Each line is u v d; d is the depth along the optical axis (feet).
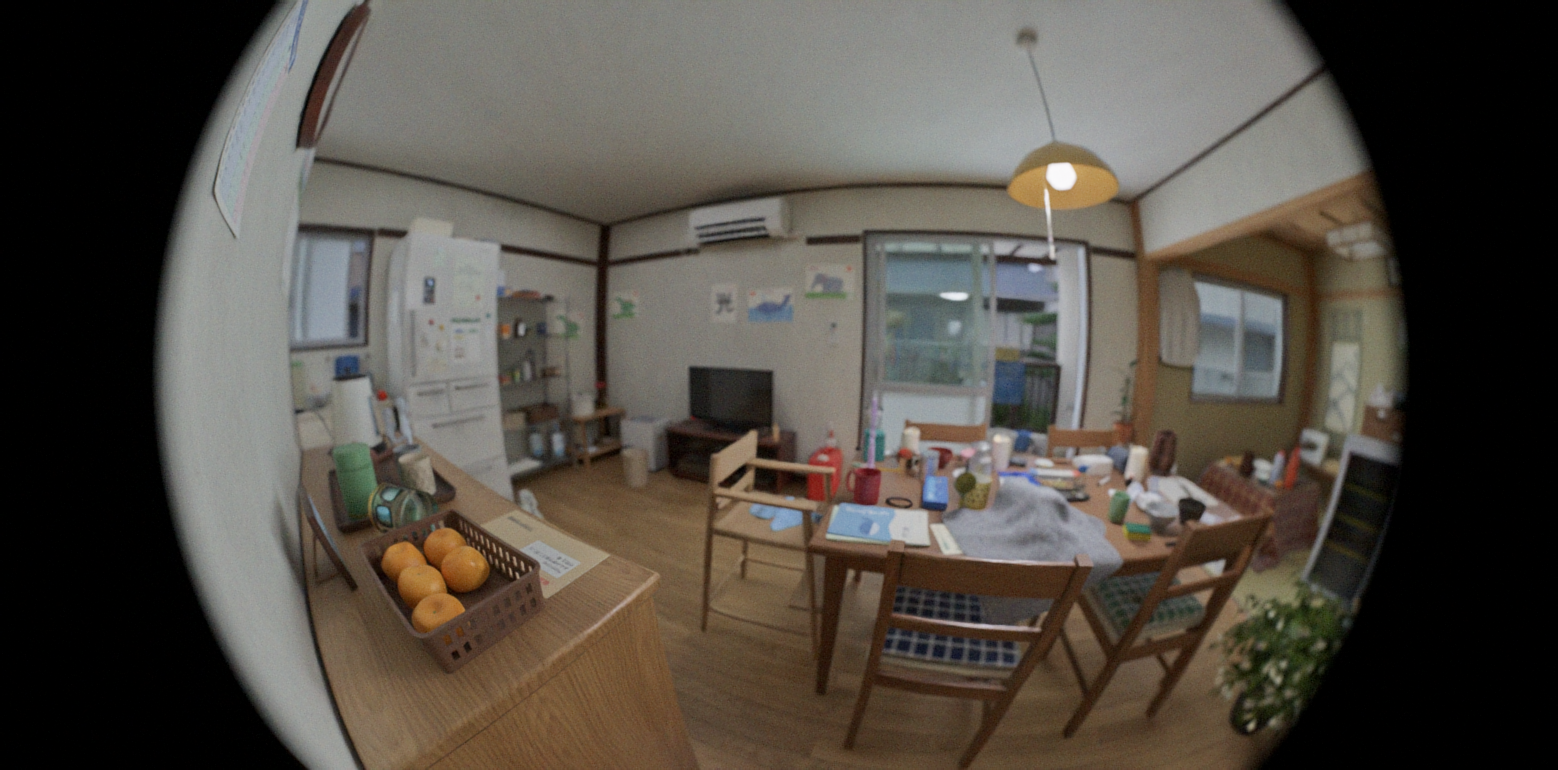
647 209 10.008
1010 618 2.087
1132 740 1.135
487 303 5.646
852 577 5.301
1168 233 4.526
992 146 5.418
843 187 8.384
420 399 4.356
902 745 2.156
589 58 3.278
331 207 2.977
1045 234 6.858
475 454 5.450
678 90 4.407
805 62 3.836
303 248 2.673
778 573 5.453
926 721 2.410
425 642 0.481
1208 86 1.499
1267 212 1.686
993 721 1.683
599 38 2.936
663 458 10.147
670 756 1.222
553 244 9.234
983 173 6.643
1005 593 1.653
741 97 4.729
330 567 0.585
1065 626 3.261
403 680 0.396
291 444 1.005
